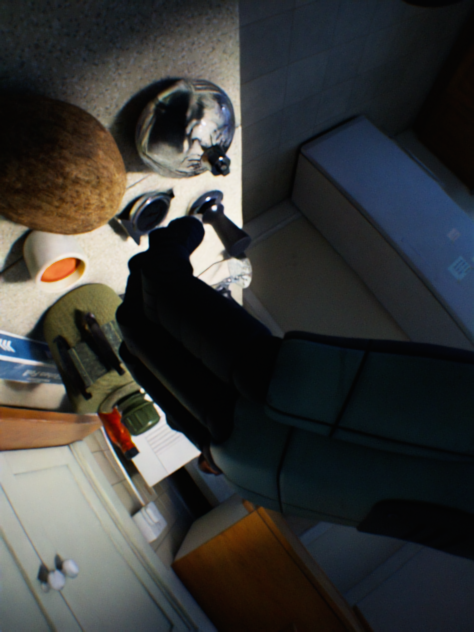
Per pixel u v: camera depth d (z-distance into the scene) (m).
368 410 0.063
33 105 0.198
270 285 2.626
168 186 0.433
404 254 1.961
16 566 0.449
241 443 0.079
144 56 0.264
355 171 2.134
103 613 0.539
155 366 0.099
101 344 0.435
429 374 0.063
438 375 0.062
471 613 1.308
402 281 2.129
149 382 0.118
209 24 0.269
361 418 0.064
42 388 0.684
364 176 2.121
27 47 0.202
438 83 2.506
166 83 0.301
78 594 0.513
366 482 0.070
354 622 0.937
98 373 0.438
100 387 0.438
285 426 0.074
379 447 0.067
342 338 0.073
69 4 0.195
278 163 2.304
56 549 0.561
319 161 2.164
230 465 0.085
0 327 0.442
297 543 1.142
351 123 2.262
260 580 0.877
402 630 1.461
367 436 0.065
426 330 2.182
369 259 2.321
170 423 0.157
